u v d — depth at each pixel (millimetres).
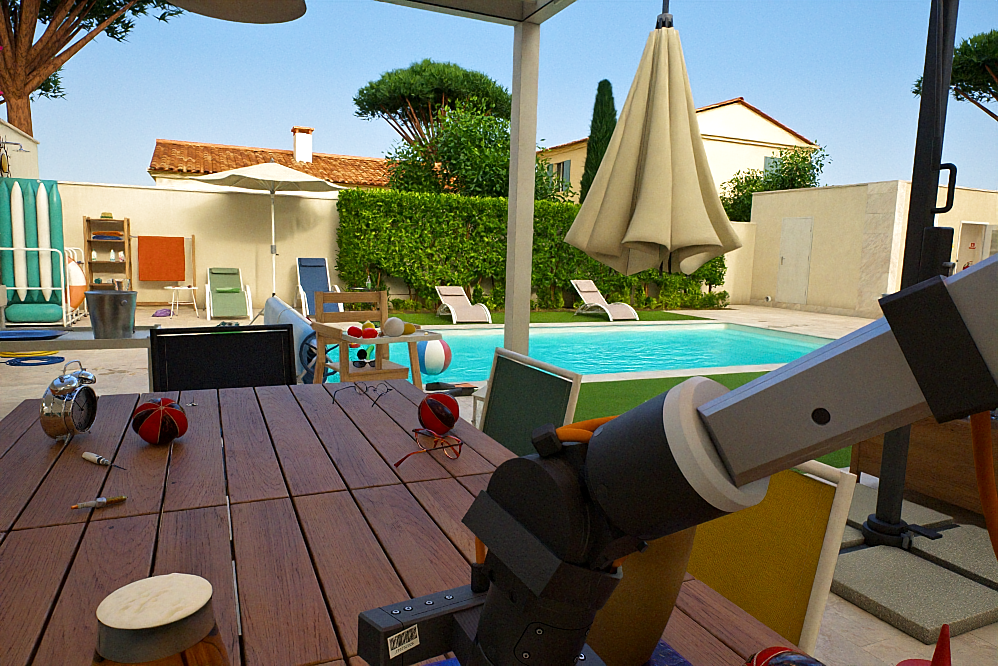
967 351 191
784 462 241
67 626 700
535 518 308
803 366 233
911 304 200
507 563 307
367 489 1121
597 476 291
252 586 793
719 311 14200
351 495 1113
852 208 13861
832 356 225
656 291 15299
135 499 1046
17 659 643
